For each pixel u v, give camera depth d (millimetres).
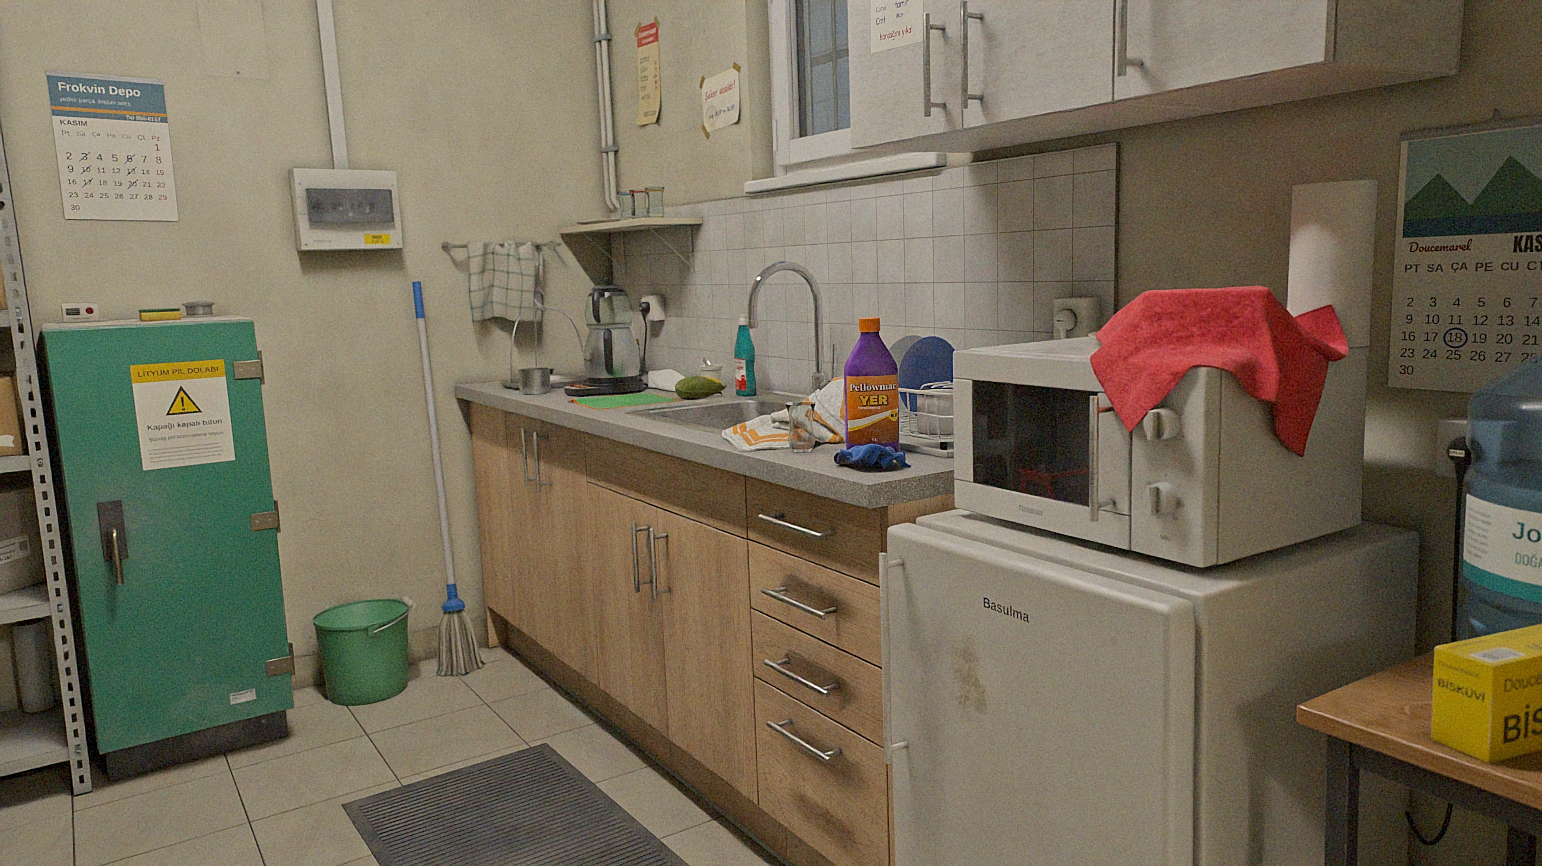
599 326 3114
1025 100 1745
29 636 2937
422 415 3532
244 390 2838
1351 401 1524
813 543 1965
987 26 1796
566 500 2960
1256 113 1756
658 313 3515
